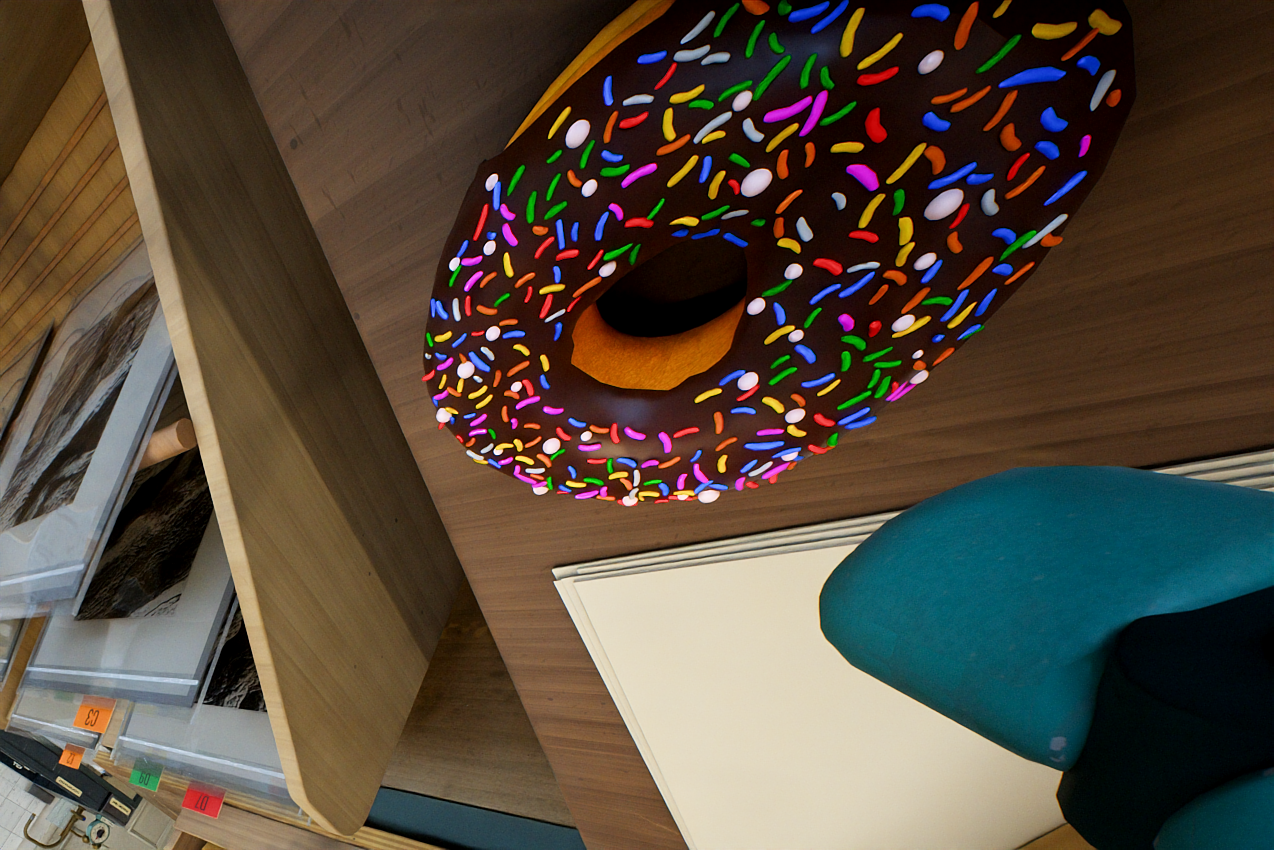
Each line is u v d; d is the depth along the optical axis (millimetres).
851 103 85
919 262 96
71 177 536
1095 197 107
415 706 898
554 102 108
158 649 486
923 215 92
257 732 585
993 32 78
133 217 535
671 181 100
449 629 944
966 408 138
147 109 284
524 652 290
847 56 84
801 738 239
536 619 267
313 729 433
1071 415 131
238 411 346
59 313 682
